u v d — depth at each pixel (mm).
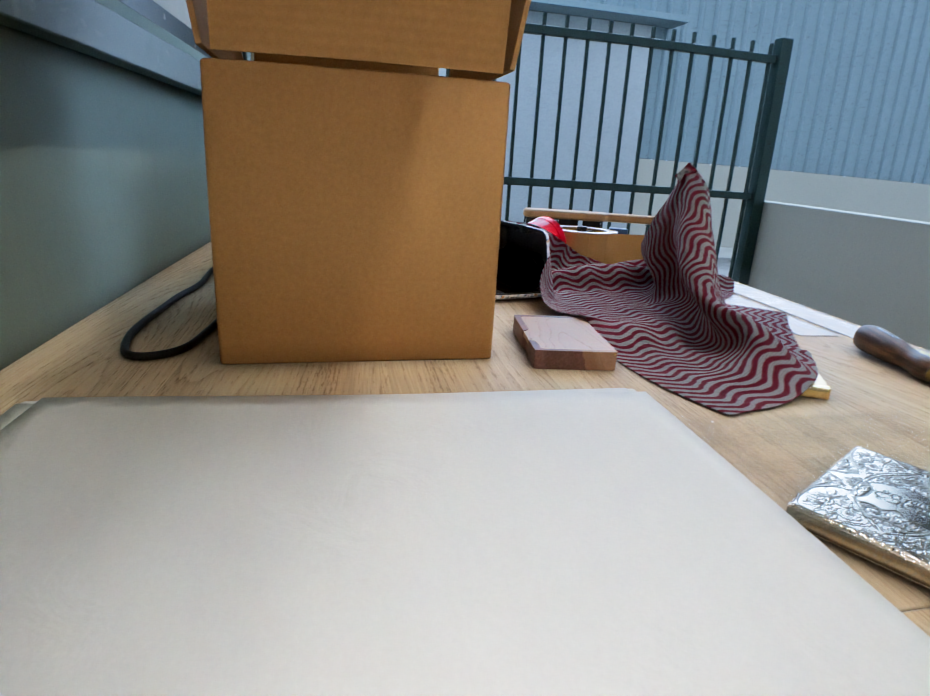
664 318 556
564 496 247
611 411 337
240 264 388
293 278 400
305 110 367
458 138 395
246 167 370
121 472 243
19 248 408
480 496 244
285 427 293
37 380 361
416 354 438
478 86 387
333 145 378
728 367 441
